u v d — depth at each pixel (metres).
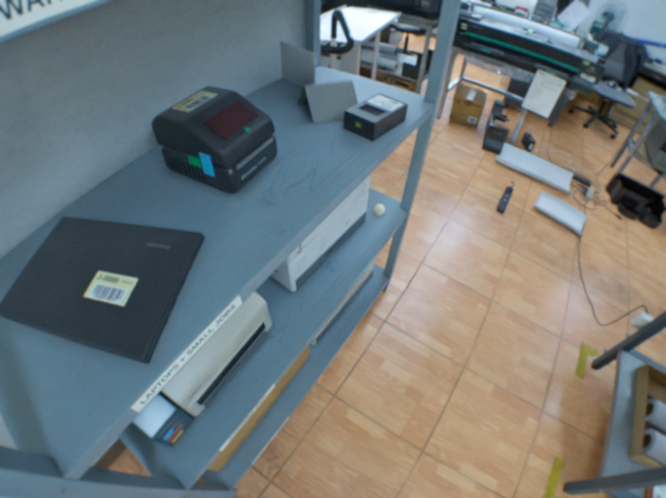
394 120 0.692
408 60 2.960
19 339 0.368
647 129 1.799
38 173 0.476
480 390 1.228
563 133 2.668
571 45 1.869
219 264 0.463
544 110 1.998
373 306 1.479
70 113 0.479
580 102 3.274
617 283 1.569
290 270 0.819
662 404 0.846
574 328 1.396
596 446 1.041
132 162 0.627
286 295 0.900
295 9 0.803
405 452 1.085
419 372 1.283
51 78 0.420
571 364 1.280
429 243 1.723
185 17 0.568
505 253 1.692
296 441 1.109
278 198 0.553
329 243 0.922
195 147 0.500
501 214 1.889
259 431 1.022
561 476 0.985
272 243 0.490
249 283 0.448
